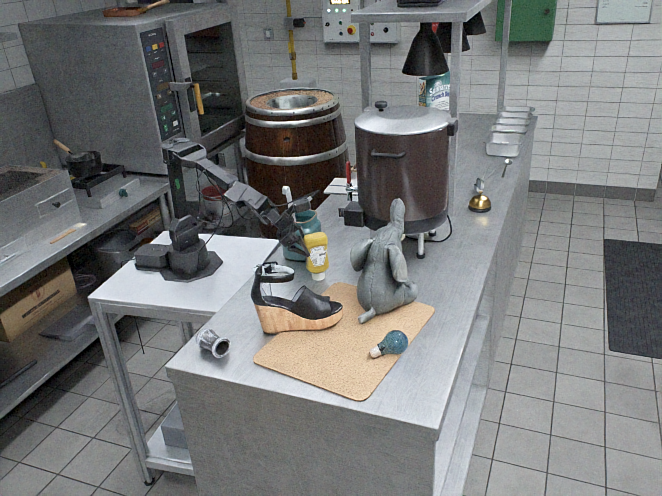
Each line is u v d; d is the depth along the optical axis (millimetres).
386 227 1630
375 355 1470
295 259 1946
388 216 1830
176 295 1891
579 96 4130
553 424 2467
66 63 3107
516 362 2822
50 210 2659
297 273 1883
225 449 1587
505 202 2265
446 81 2896
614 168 4263
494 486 2215
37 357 2734
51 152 3365
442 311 1653
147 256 2030
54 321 2988
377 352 1469
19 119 3150
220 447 1591
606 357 2819
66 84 3170
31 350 2784
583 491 2177
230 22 3520
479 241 2002
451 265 1872
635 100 4019
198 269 2002
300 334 1588
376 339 1550
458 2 2054
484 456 2340
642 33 3831
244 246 2163
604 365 2771
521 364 2807
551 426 2458
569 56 4040
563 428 2446
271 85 4942
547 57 4091
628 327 3006
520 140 2764
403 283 1681
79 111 3223
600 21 3876
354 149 4933
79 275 3389
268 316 1575
